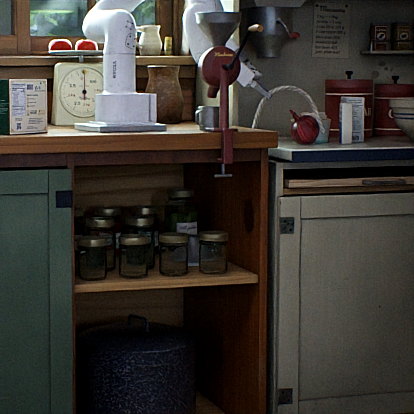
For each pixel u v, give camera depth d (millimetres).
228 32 2559
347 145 2736
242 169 2755
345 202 2679
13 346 2523
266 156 2639
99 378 2785
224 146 2544
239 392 2819
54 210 2510
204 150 2602
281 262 2654
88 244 2599
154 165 3185
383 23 3261
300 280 2677
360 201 2689
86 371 2829
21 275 2512
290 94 3267
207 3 2772
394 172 2836
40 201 2506
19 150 2446
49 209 2507
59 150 2468
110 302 3192
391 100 2852
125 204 3175
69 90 2933
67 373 2553
